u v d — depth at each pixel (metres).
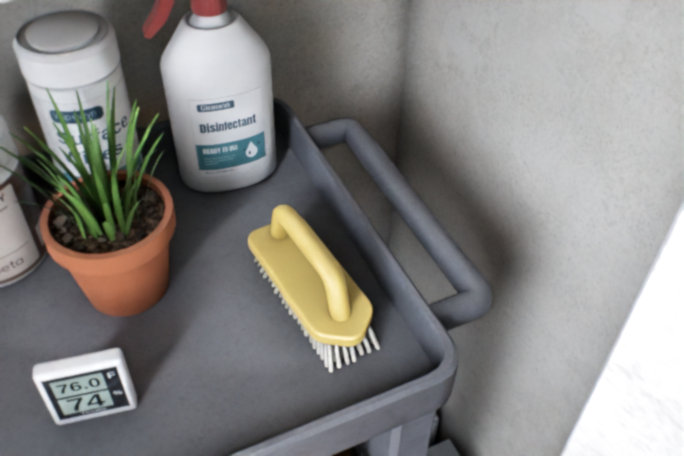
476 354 1.054
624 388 0.367
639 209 0.655
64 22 0.627
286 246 0.675
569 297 0.797
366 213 1.166
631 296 0.701
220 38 0.663
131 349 0.635
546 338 0.865
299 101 0.955
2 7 0.714
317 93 0.959
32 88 0.627
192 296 0.678
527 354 0.918
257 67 0.693
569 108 0.703
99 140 0.602
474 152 0.892
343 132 0.827
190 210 0.759
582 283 0.767
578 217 0.740
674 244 0.304
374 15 0.916
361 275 0.701
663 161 0.612
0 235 0.641
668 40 0.569
